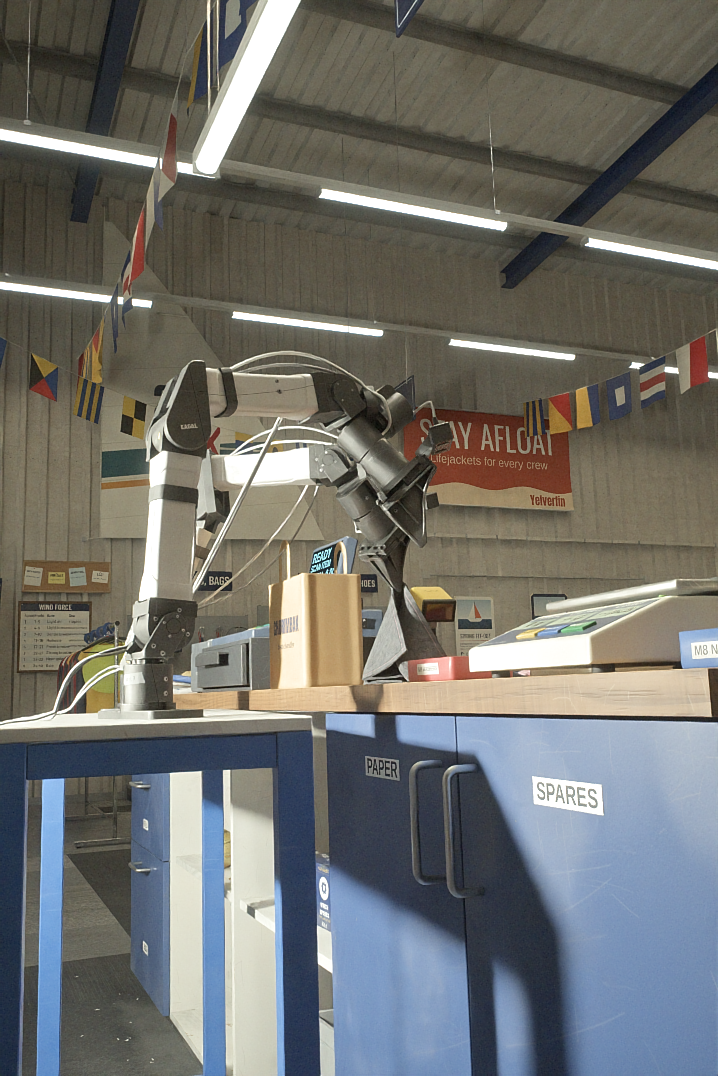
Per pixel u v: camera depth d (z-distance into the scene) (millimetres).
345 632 1700
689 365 8561
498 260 11608
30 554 8940
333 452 1644
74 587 9005
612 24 8006
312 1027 996
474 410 10991
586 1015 851
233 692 1875
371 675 1639
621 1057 805
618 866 817
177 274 9962
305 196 9971
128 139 9010
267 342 10234
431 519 10659
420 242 11038
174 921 2512
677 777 755
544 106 8951
